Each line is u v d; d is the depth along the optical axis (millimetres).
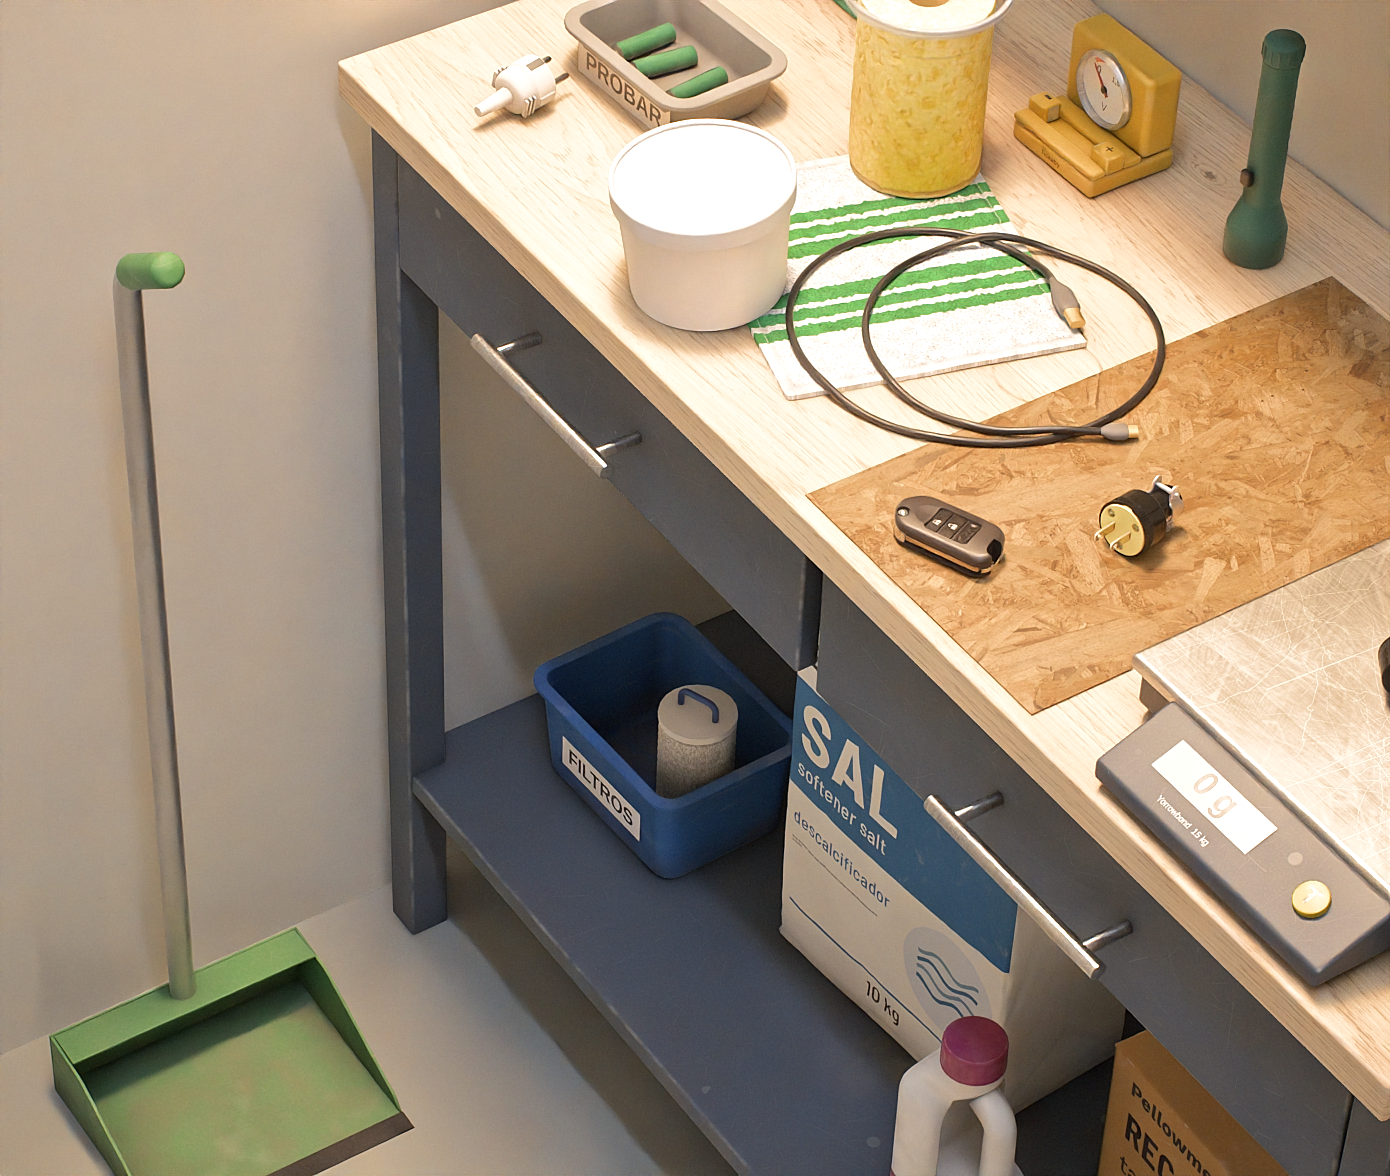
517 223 2726
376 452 3157
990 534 2467
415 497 3113
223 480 3078
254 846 3347
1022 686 2393
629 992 3133
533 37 2896
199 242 2923
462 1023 3358
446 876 3409
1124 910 2384
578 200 2748
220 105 2859
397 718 3280
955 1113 2836
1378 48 2697
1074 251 2723
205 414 3026
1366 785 2275
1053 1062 3036
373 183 2941
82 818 3206
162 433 3012
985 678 2399
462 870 3492
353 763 3358
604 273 2687
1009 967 2921
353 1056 3322
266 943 3329
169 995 3282
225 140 2880
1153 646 2357
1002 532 2471
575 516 3338
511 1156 3252
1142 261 2717
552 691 3242
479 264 2835
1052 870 2441
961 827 2437
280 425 3079
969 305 2667
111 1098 3276
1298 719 2314
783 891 3152
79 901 3261
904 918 3006
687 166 2630
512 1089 3305
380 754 3371
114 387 2957
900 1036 3090
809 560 2578
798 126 2823
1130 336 2654
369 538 3210
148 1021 3260
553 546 3344
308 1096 3288
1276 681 2338
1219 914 2259
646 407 2689
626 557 3407
